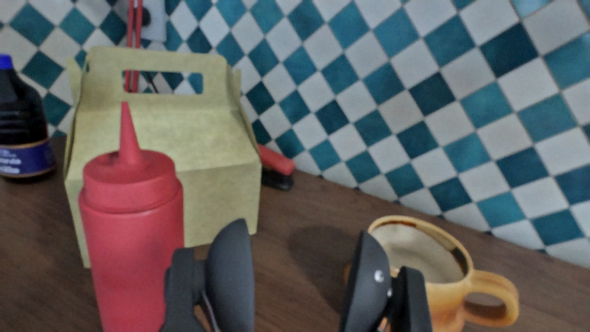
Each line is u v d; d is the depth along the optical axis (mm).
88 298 285
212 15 552
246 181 355
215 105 361
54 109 574
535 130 409
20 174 408
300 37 498
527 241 461
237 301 88
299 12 485
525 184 435
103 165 167
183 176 316
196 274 97
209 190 337
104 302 185
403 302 99
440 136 461
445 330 268
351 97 497
